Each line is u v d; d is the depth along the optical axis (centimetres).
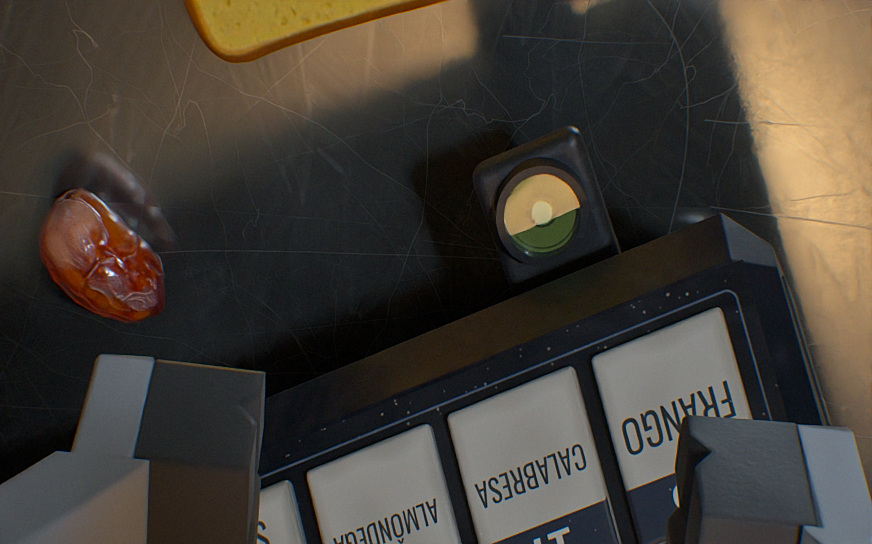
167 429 18.9
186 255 74.0
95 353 75.4
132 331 75.0
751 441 19.6
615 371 63.5
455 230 73.5
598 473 63.3
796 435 19.8
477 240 73.6
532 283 67.8
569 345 64.3
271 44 70.0
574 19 70.8
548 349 64.4
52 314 74.9
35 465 18.2
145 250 72.5
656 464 63.0
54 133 72.5
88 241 71.3
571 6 70.6
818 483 19.2
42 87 71.9
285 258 74.0
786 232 73.3
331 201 73.2
